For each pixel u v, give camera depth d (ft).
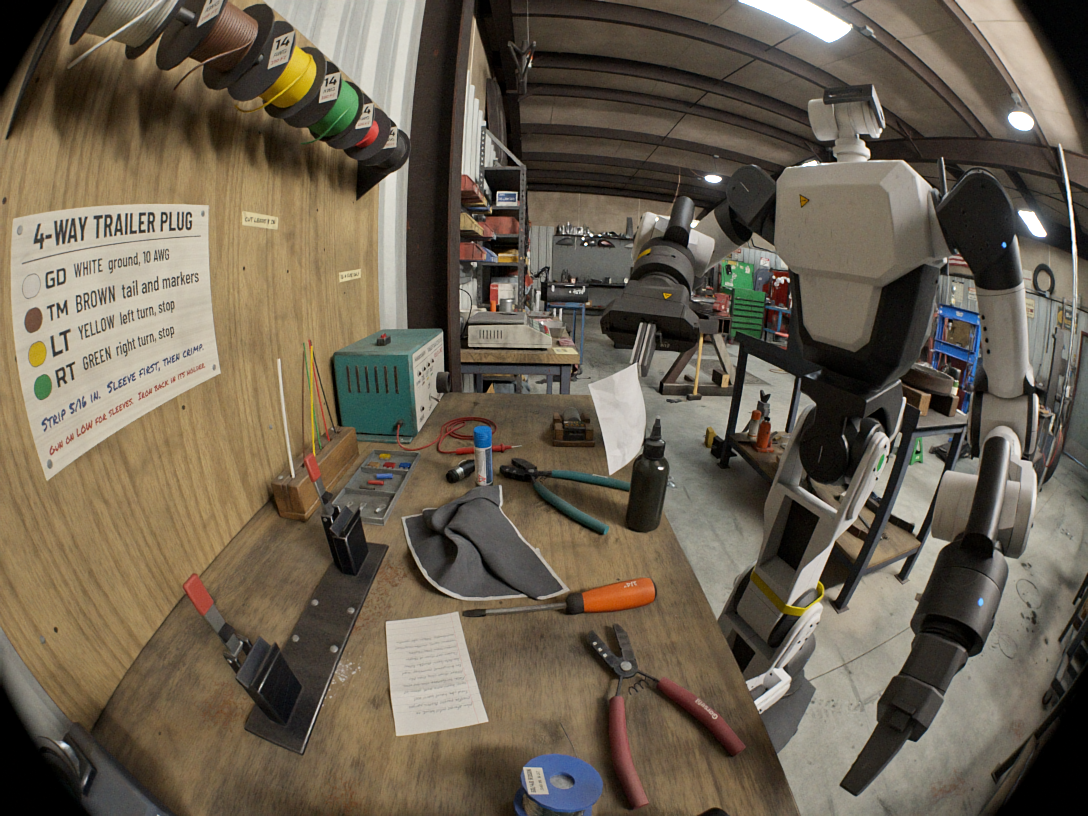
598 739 0.694
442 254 4.052
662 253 1.530
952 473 0.668
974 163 5.883
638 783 0.542
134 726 0.290
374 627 0.987
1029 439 0.576
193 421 1.023
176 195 0.790
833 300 1.365
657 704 0.780
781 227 1.526
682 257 1.544
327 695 0.720
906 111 7.884
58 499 0.353
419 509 1.633
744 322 23.970
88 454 0.503
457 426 2.548
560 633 1.039
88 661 0.275
